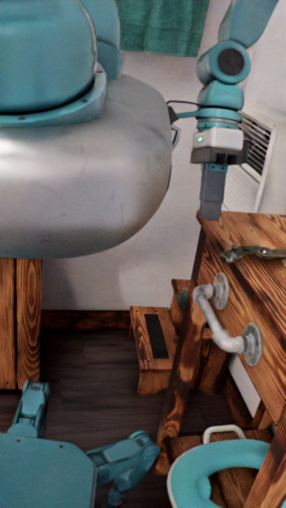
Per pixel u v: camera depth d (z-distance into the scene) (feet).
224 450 3.669
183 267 5.822
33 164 1.125
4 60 1.070
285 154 3.894
